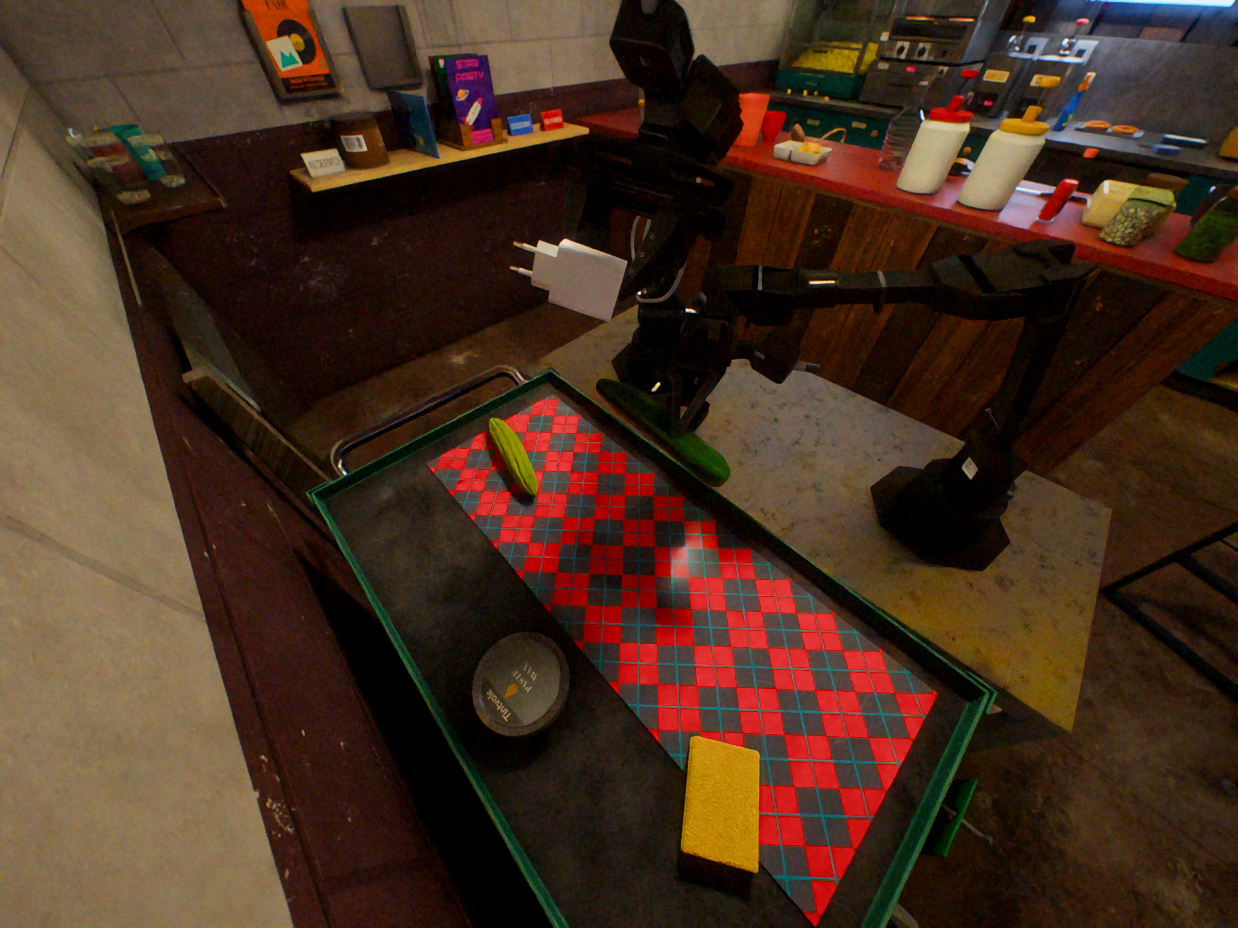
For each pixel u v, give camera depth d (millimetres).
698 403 438
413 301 2140
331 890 248
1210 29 1869
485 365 2276
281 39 1339
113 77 1181
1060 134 2054
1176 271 1005
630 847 368
